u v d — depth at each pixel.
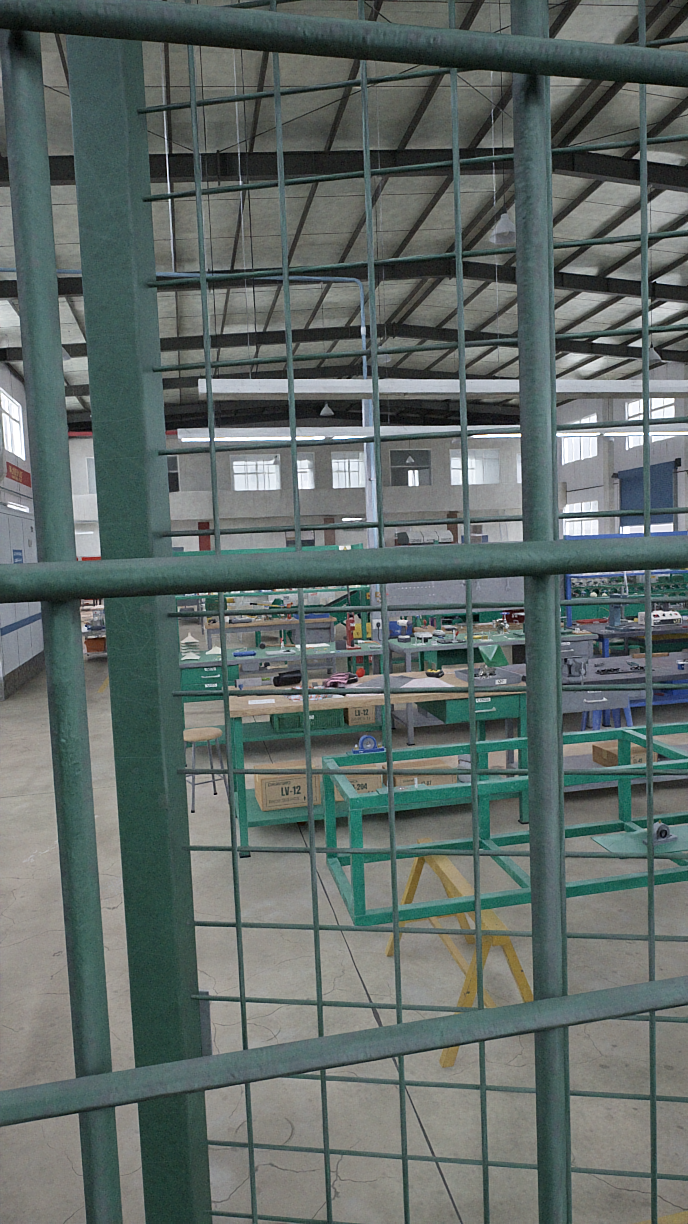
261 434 6.264
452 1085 0.482
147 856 0.480
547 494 0.083
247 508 36.814
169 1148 0.495
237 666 6.291
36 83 0.071
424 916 2.603
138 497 0.460
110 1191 0.079
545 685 0.084
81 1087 0.075
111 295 0.452
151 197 0.461
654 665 5.134
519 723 4.652
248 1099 0.499
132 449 0.458
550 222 0.427
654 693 7.480
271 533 38.661
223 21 0.070
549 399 0.084
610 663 5.290
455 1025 0.082
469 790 2.603
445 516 40.423
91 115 0.445
